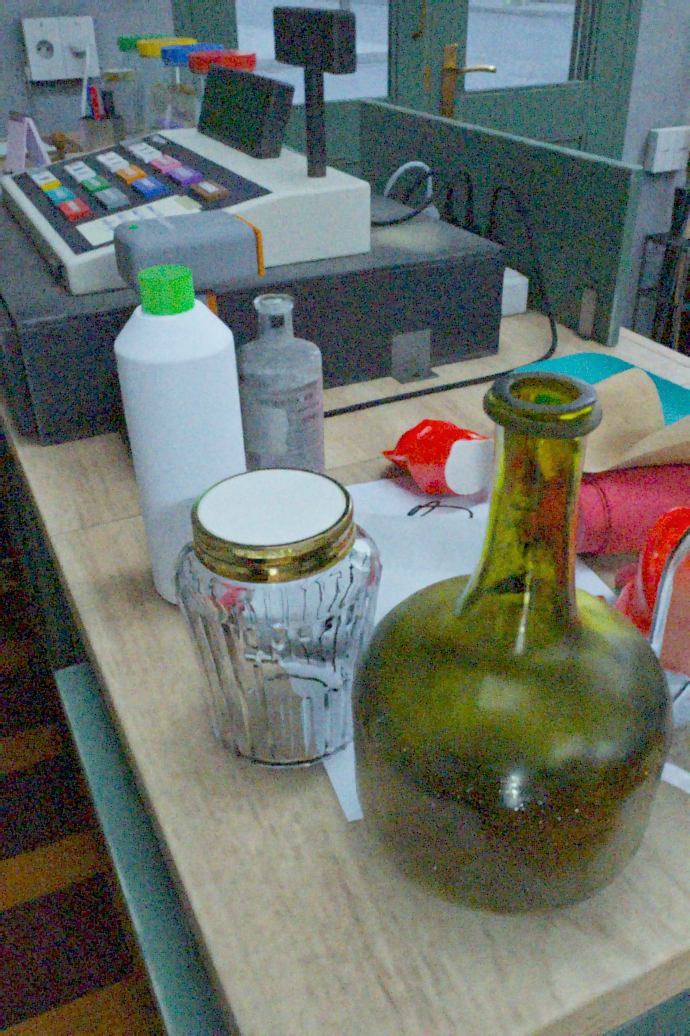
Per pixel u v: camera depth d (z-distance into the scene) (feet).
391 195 4.086
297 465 2.021
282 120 2.953
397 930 1.229
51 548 2.113
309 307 2.612
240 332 2.556
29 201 2.993
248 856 1.333
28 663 6.525
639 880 1.289
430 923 1.237
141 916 1.386
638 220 9.962
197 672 1.679
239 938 1.222
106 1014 4.344
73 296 2.455
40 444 2.480
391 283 2.690
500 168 3.317
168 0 7.016
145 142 3.396
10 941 4.675
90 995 4.425
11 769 5.671
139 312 1.602
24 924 4.756
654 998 1.231
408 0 7.798
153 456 1.667
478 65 8.139
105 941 4.668
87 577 1.942
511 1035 1.108
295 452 2.003
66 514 2.165
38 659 6.560
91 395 2.454
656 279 10.469
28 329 2.303
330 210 2.642
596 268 2.982
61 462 2.389
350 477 2.298
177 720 1.574
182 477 1.678
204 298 2.234
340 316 2.668
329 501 1.352
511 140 3.221
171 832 1.372
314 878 1.300
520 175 3.223
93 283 2.449
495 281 2.846
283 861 1.325
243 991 1.159
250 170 2.836
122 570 1.963
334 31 2.369
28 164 5.905
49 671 6.448
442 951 1.202
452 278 2.773
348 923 1.239
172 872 1.389
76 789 5.526
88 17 6.720
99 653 1.729
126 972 4.524
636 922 1.234
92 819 5.331
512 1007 1.137
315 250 2.680
